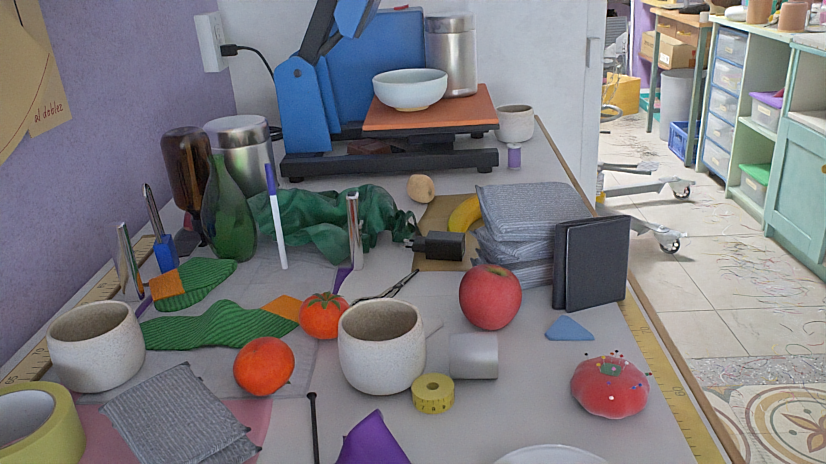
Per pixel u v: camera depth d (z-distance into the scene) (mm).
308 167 1152
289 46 1513
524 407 576
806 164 2407
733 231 2836
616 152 3933
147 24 1114
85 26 918
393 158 1142
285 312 742
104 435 576
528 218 715
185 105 1263
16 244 749
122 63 1020
